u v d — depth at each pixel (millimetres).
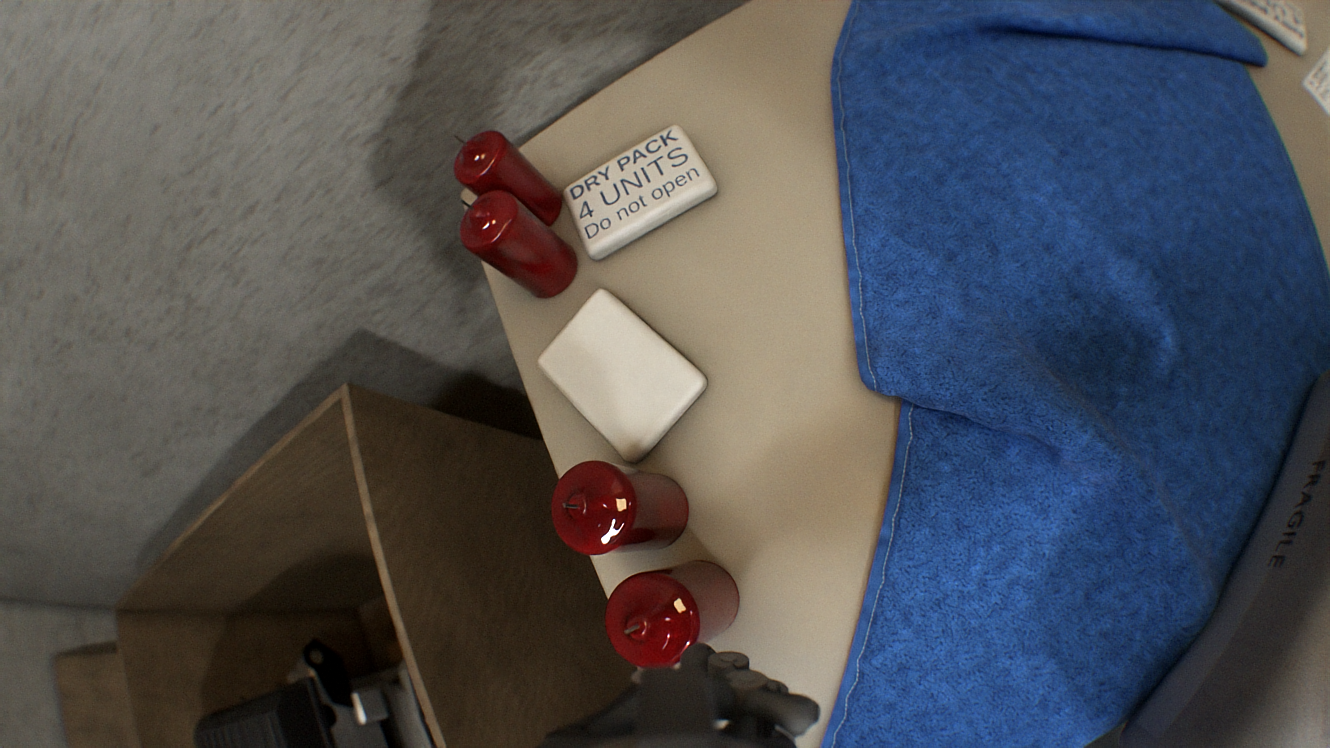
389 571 422
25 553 661
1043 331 273
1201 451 211
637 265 400
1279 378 190
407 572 441
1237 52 219
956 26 319
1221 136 232
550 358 386
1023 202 294
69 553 750
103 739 779
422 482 530
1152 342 240
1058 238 279
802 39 399
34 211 295
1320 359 174
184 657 782
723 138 401
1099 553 228
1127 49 276
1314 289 182
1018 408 244
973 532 263
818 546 300
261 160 415
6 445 457
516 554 606
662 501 294
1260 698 103
